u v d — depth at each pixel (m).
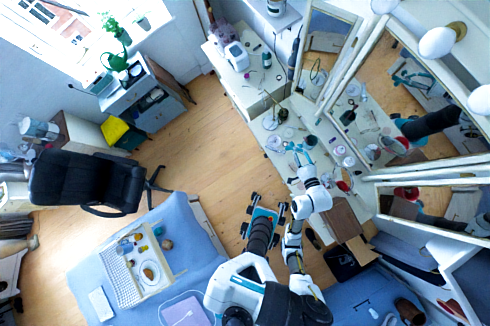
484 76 0.237
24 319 2.215
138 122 1.784
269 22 0.700
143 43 1.453
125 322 1.309
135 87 1.378
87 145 1.572
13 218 2.263
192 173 1.989
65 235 2.236
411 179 0.655
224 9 1.429
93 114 1.722
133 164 1.540
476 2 0.203
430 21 0.265
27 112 1.274
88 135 1.622
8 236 2.188
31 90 1.164
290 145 0.744
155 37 1.466
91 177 1.439
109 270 1.346
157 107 1.763
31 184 1.047
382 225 1.117
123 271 1.354
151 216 1.408
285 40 0.920
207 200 1.912
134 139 1.903
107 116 1.857
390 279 1.183
